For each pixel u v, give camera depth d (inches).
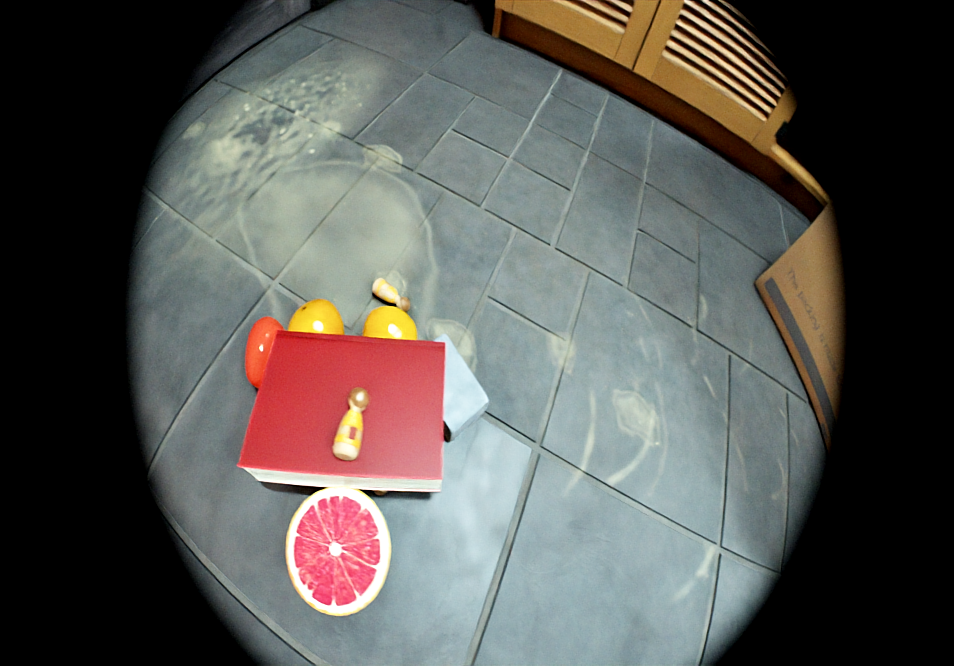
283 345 13.51
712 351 21.82
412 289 19.92
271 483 14.15
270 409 12.09
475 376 18.17
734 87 28.55
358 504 12.52
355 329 18.31
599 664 13.08
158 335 15.82
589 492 16.45
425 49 33.05
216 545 12.49
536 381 18.66
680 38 28.26
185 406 14.79
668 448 18.18
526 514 15.54
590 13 30.59
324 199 21.84
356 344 14.16
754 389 21.08
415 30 34.80
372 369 13.71
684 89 31.16
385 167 24.09
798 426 20.40
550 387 18.64
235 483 13.80
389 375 13.71
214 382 15.51
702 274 25.04
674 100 33.93
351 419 11.71
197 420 14.55
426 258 21.09
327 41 31.30
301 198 21.58
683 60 29.61
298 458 11.43
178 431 14.10
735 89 28.93
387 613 12.84
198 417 14.62
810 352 21.34
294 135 24.21
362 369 13.63
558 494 16.18
